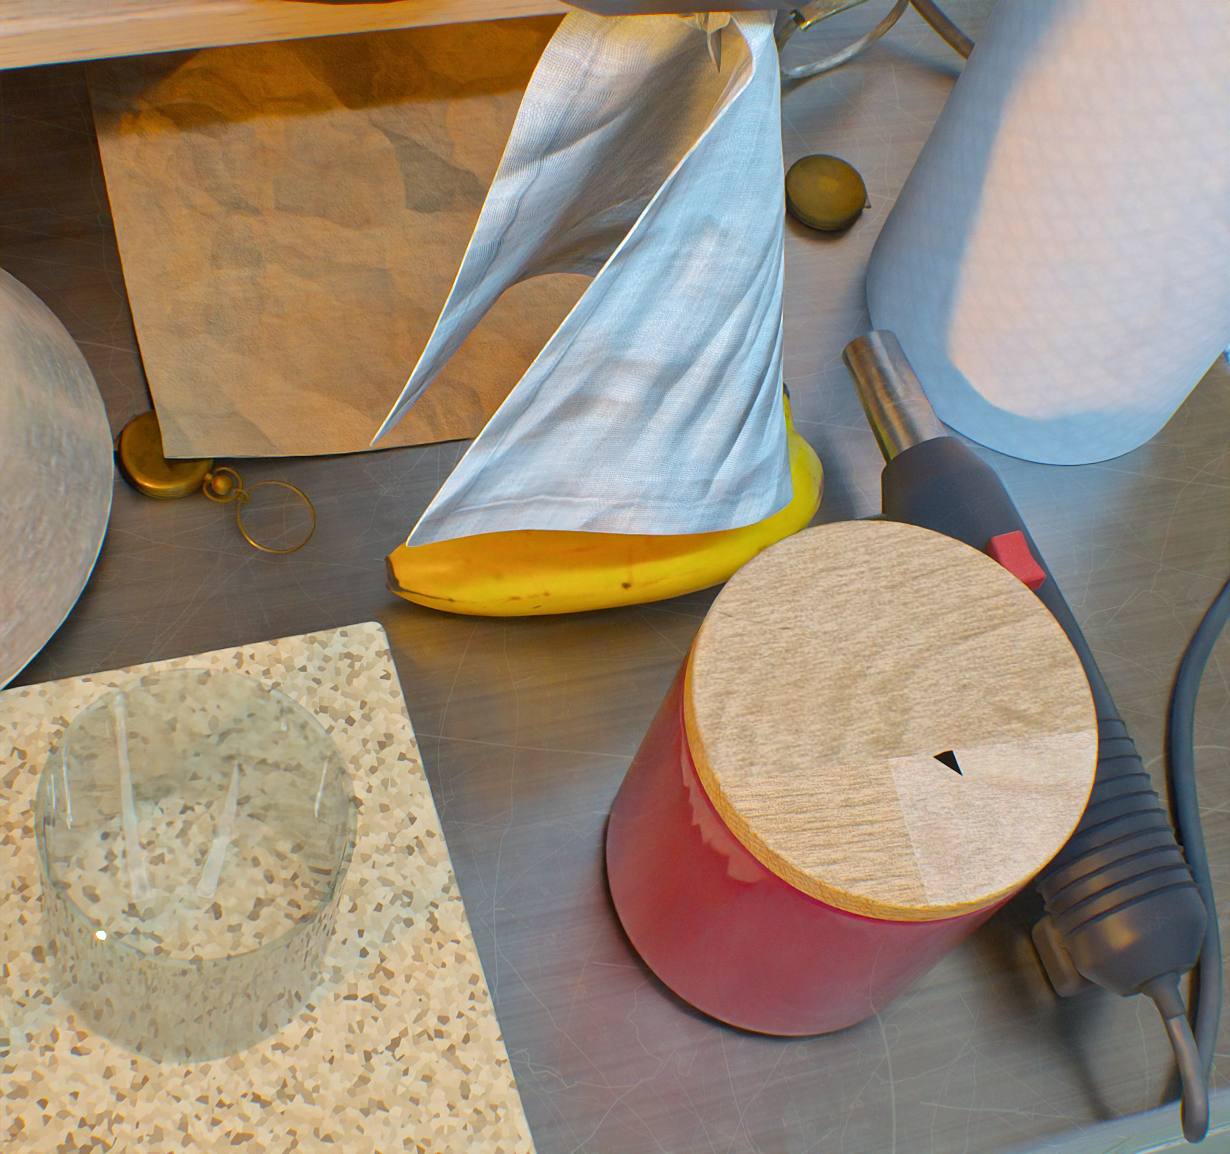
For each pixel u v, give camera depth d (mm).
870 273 784
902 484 696
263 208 751
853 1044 657
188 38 658
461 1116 620
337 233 752
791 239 791
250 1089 612
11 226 730
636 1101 636
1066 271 681
